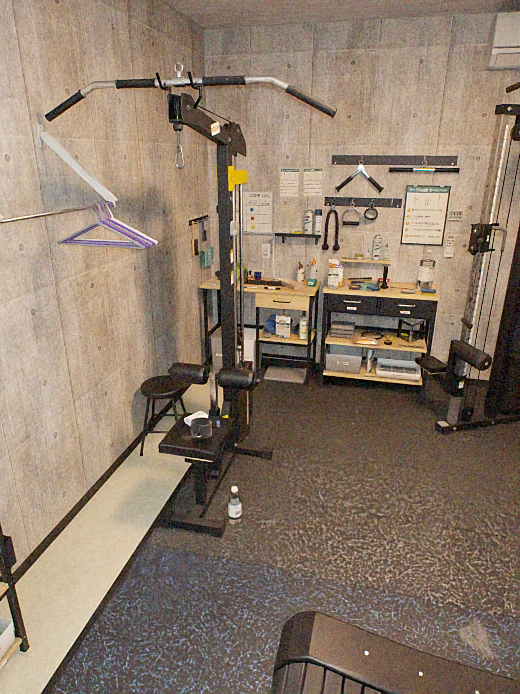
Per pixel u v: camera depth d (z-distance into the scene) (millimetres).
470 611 2093
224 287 2705
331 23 3480
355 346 4239
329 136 3745
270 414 3674
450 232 3776
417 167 3672
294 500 2761
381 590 2194
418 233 3823
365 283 3909
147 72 2942
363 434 3416
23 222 2058
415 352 4181
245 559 2357
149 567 2309
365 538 2489
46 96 2120
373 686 1477
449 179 3647
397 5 3103
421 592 2183
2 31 1856
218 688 1787
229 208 2550
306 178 3894
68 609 2094
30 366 2184
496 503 2744
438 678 1530
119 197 2770
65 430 2483
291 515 2646
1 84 1875
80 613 2076
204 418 2463
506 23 3053
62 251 2325
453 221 3743
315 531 2534
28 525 2273
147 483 2898
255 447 3158
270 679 1818
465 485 2893
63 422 2460
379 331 4142
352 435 3404
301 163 3865
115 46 2591
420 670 1545
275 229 4102
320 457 3155
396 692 1469
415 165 3670
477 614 2080
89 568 2302
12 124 1948
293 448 3250
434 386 4131
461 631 2005
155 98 3070
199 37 3637
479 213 3679
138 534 2509
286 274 4217
